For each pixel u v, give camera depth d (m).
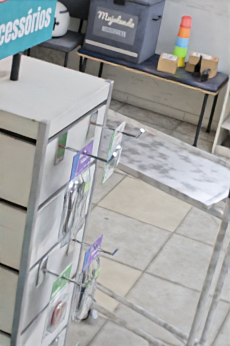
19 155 1.148
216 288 2.554
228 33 5.069
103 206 4.052
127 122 2.758
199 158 2.579
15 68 1.242
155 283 3.466
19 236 1.203
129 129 2.704
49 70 1.331
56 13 5.048
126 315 3.203
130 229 3.879
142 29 4.846
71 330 3.043
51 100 1.200
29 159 1.144
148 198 4.227
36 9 1.243
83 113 1.246
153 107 5.469
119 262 3.577
